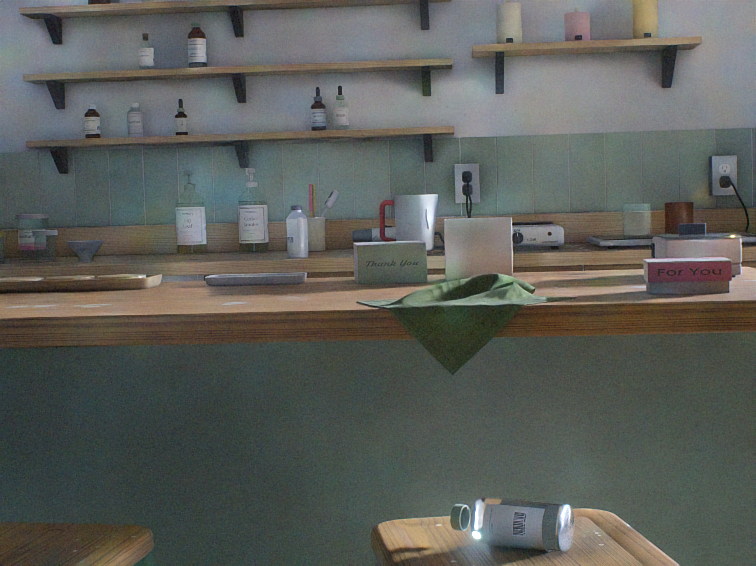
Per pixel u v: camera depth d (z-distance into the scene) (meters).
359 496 1.996
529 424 1.969
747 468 1.950
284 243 3.933
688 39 3.667
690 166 3.847
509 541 1.432
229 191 3.950
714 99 3.832
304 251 3.377
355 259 2.158
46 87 3.972
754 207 3.845
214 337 1.629
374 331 1.614
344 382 1.985
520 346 1.962
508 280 1.712
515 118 3.877
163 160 3.958
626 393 1.956
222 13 3.918
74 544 1.524
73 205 3.988
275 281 2.148
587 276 2.125
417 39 3.882
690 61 3.829
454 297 1.689
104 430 2.018
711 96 3.832
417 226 3.400
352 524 2.000
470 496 1.983
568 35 3.742
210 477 2.011
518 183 3.886
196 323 1.629
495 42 3.866
